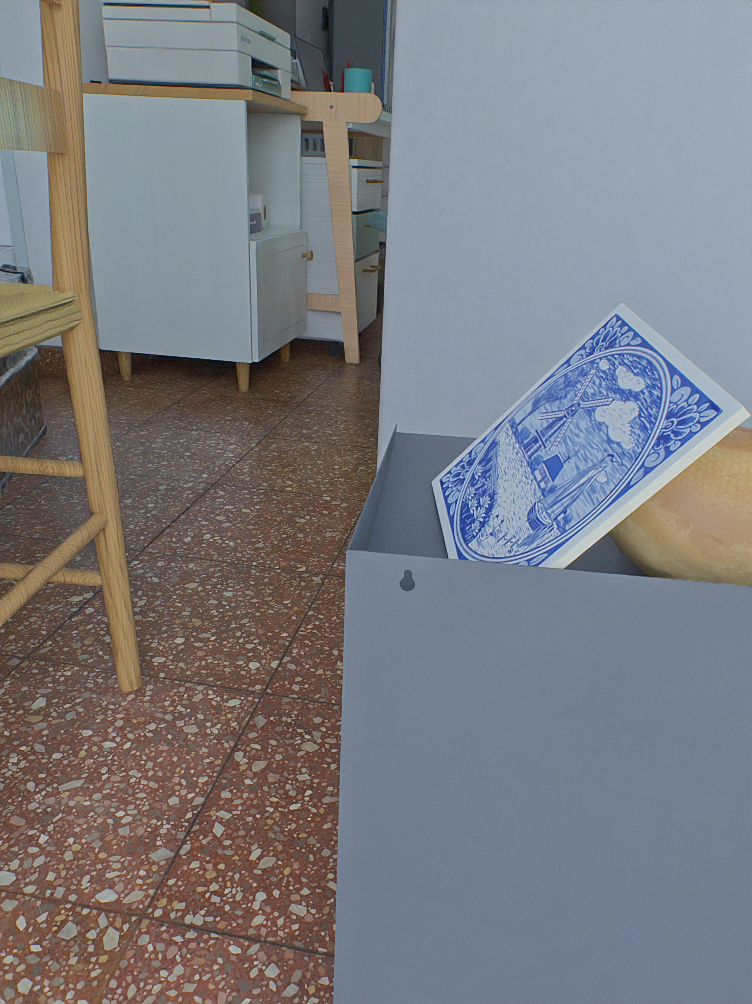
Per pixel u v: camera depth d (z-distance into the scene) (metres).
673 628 0.344
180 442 1.756
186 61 1.879
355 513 1.433
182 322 2.094
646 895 0.402
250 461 1.662
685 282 0.665
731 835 0.381
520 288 0.832
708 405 0.328
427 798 0.395
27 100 0.629
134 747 0.841
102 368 2.195
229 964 0.621
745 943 0.405
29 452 1.642
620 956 0.419
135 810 0.761
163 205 1.989
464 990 0.443
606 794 0.381
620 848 0.392
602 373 0.411
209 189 1.953
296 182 2.350
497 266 0.856
